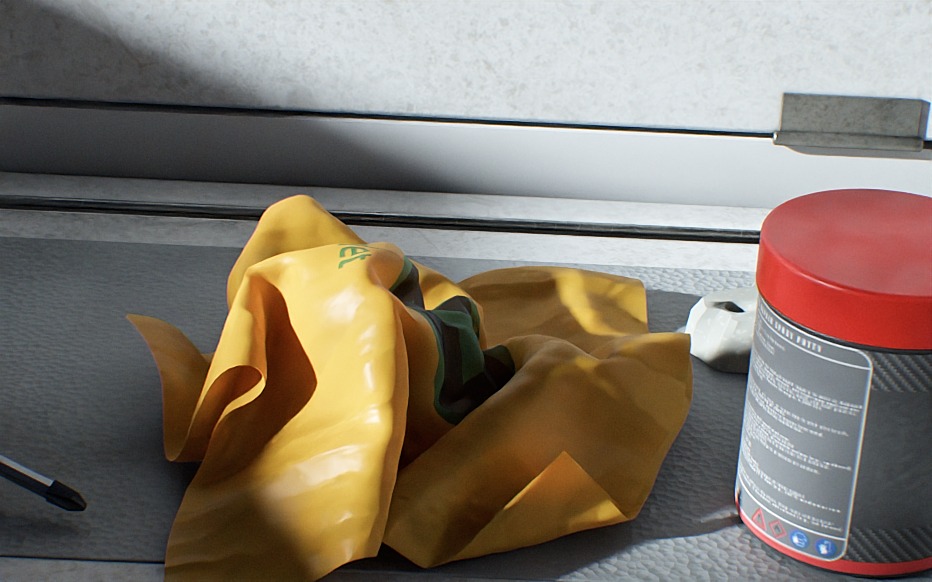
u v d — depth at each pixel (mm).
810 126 907
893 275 642
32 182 904
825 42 893
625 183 922
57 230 866
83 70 901
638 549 685
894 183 921
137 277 832
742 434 696
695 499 712
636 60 897
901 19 888
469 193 925
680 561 680
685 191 923
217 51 897
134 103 918
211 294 822
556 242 877
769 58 896
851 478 659
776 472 674
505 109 907
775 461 673
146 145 917
